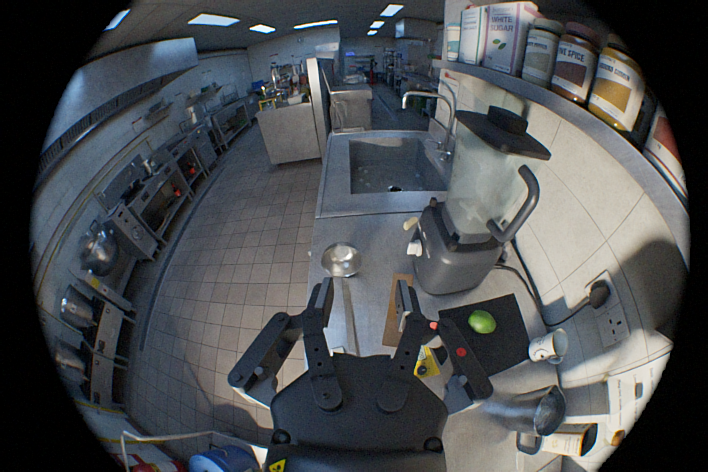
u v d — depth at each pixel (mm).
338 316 467
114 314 827
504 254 514
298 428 54
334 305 486
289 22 2532
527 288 464
